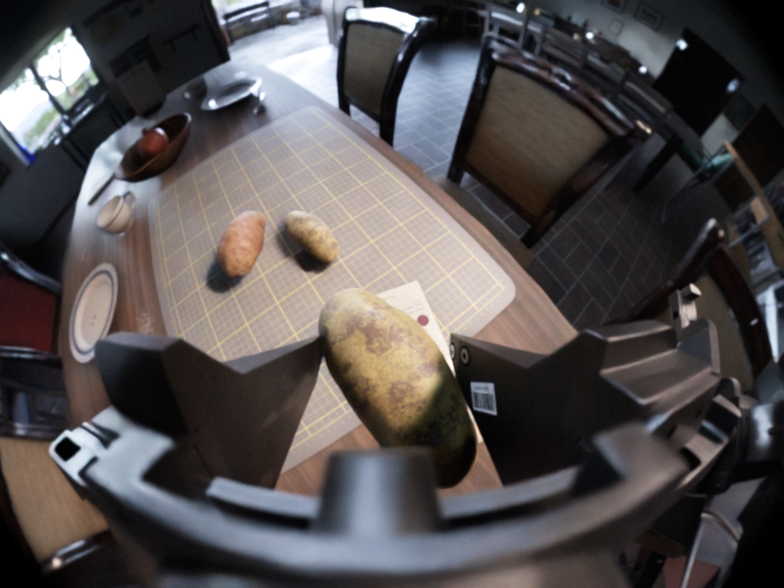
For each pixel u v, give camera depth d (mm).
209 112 532
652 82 2108
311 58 2329
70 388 233
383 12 508
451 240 349
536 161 523
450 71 2138
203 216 368
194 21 1219
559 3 2349
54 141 893
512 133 528
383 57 604
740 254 801
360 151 421
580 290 1159
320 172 399
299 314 306
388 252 340
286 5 3309
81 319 281
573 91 364
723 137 1397
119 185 435
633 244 1305
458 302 315
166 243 348
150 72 474
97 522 199
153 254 340
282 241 346
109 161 501
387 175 396
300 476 235
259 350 287
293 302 312
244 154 428
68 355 257
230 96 550
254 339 292
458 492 231
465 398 91
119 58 917
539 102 429
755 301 147
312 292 317
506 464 60
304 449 245
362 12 555
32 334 340
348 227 355
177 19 1072
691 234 1429
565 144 442
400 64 574
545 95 411
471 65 2279
